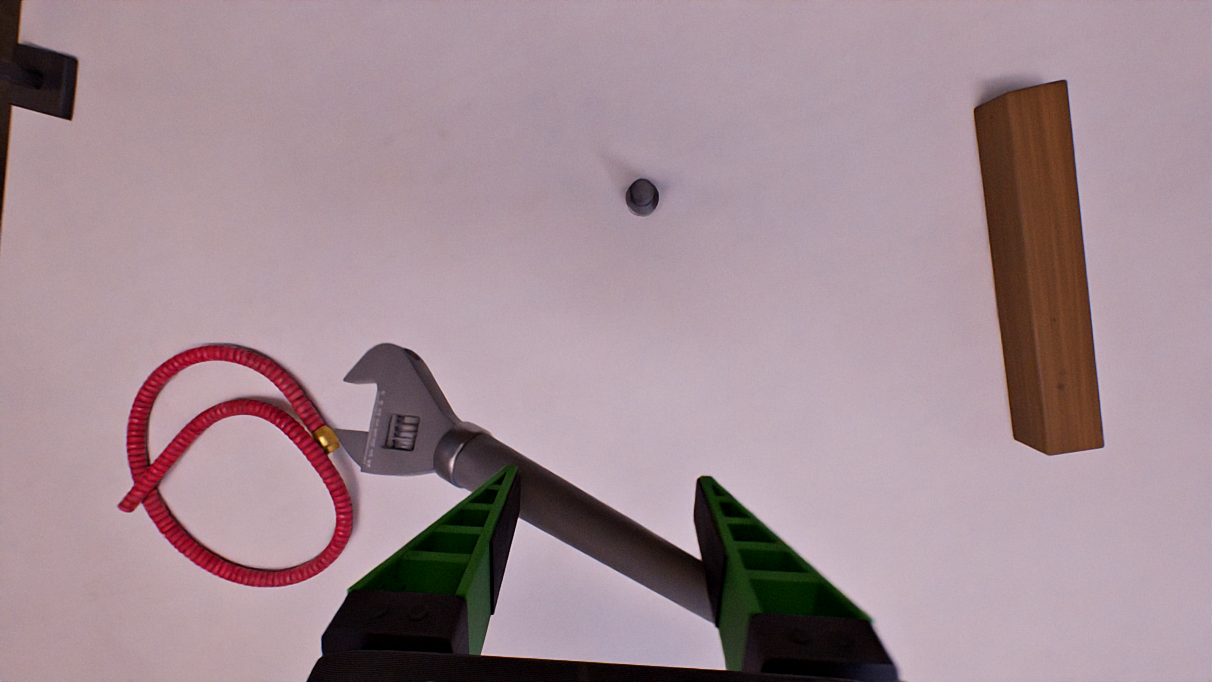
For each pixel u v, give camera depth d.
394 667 0.100
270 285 0.551
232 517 0.591
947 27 0.459
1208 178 0.454
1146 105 0.452
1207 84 0.445
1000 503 0.506
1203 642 0.504
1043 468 0.498
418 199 0.524
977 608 0.522
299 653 0.606
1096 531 0.501
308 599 0.595
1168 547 0.496
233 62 0.525
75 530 0.614
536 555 0.561
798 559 0.143
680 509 0.539
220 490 0.588
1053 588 0.512
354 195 0.530
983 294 0.484
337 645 0.114
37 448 0.605
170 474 0.592
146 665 0.629
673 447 0.531
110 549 0.613
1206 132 0.450
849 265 0.492
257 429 0.574
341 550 0.567
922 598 0.526
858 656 0.112
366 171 0.526
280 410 0.544
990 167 0.456
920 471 0.510
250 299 0.556
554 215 0.513
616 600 0.559
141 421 0.573
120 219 0.558
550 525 0.189
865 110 0.474
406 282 0.536
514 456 0.207
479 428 0.220
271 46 0.519
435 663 0.101
